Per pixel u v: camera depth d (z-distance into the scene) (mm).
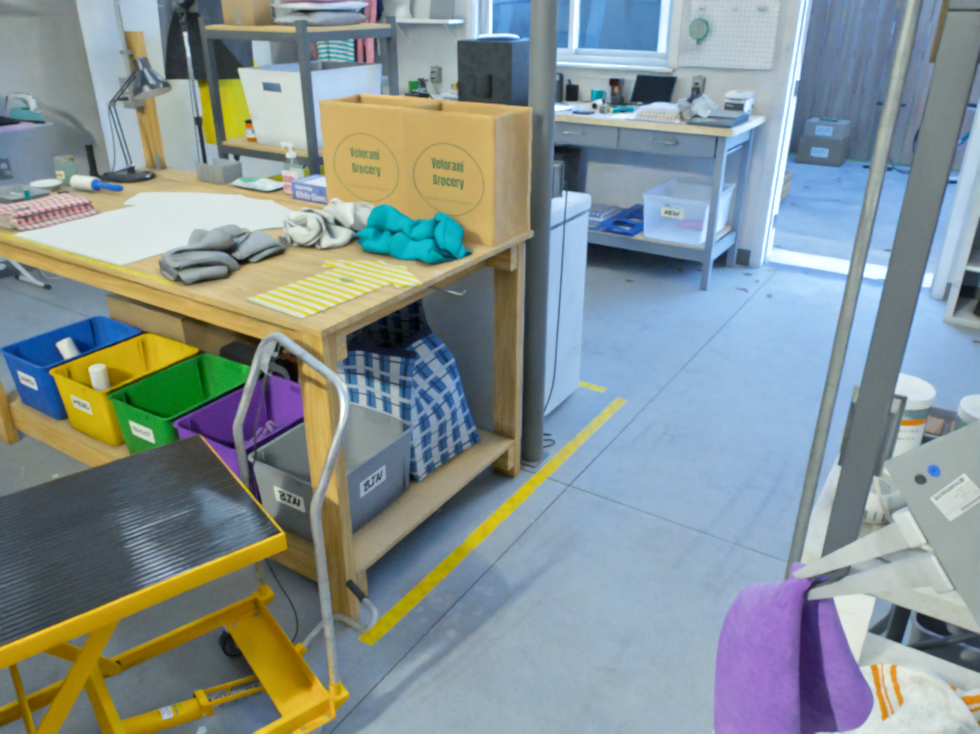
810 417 3115
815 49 7518
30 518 1483
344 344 1794
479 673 1949
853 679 561
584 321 4017
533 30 2205
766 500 2609
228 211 2569
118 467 1641
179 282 1960
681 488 2672
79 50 4676
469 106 2336
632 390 3326
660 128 4166
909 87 7213
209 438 2435
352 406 2420
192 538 1429
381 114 2292
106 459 2609
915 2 812
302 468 2342
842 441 1150
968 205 4070
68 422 2759
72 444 2711
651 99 4617
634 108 4568
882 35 7181
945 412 1595
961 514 424
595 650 2017
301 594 2203
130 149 4721
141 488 1572
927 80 7118
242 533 1442
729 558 2343
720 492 2651
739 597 594
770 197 4600
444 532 2455
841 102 7560
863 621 989
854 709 567
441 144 2207
